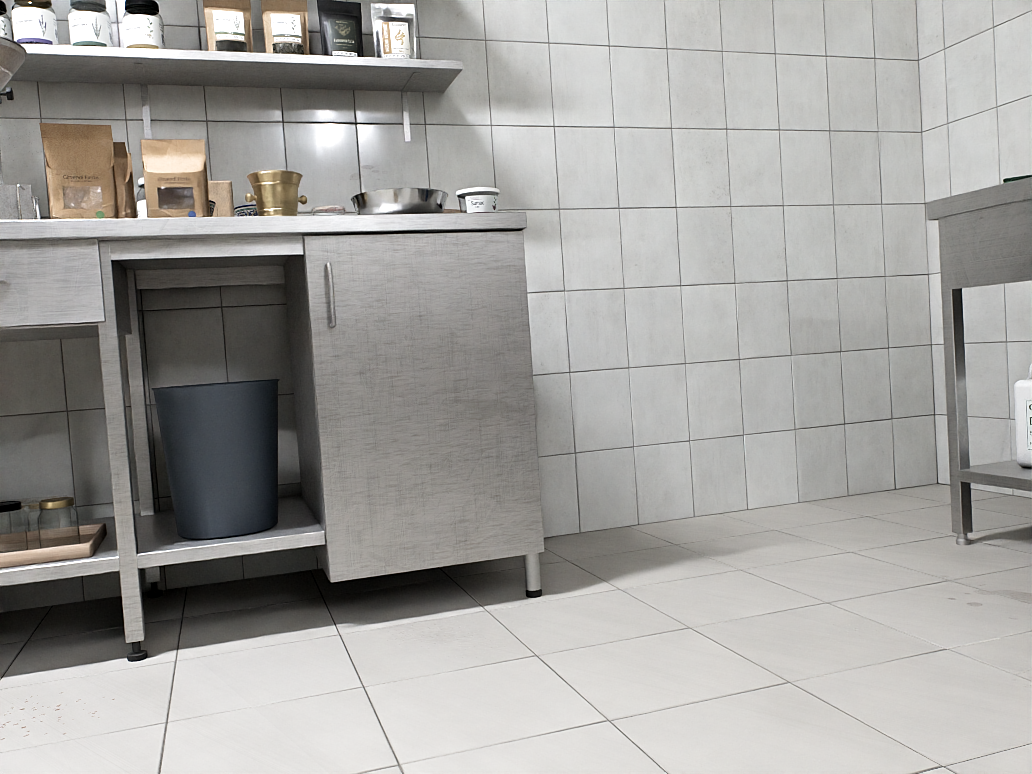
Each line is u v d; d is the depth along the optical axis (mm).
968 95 2967
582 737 1336
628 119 2811
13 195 1893
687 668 1587
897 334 3157
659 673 1572
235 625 2040
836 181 3062
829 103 3046
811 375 3048
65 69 2210
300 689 1610
